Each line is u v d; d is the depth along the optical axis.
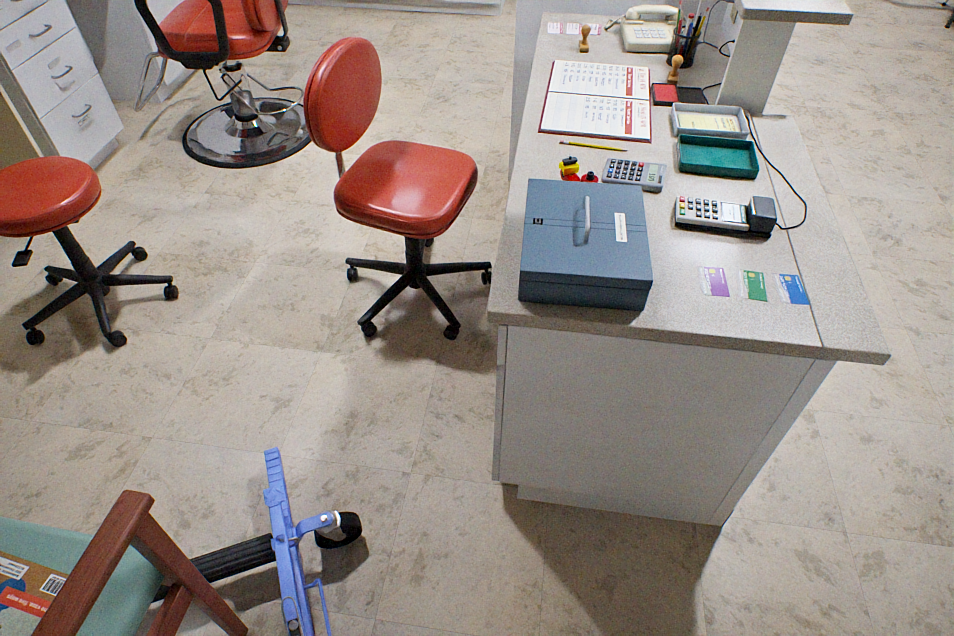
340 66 1.652
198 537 1.648
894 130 3.074
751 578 1.573
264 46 2.609
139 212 2.621
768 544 1.634
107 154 2.919
